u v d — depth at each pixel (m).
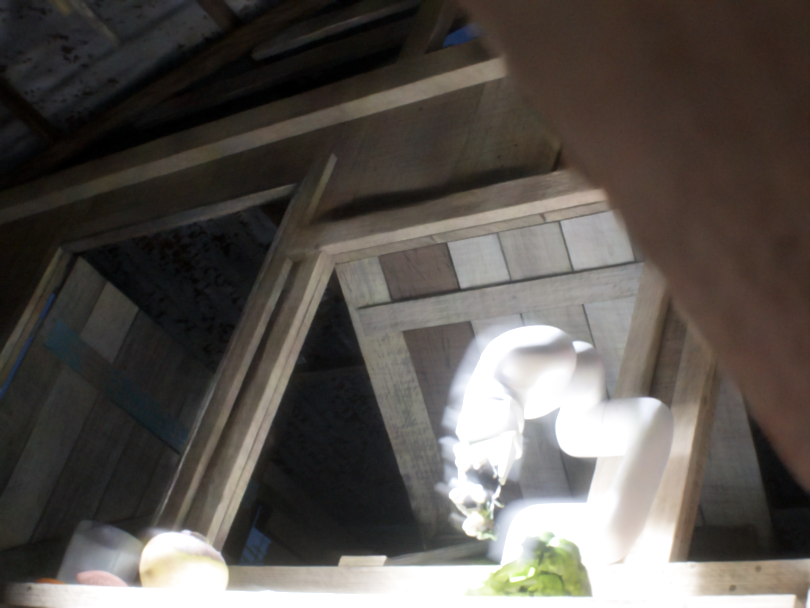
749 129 0.274
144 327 3.622
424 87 2.820
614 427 1.754
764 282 0.316
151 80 3.771
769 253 0.306
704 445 1.833
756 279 0.316
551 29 0.268
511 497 2.658
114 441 3.482
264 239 3.846
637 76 0.272
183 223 3.201
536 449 2.582
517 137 2.558
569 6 0.261
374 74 2.946
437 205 2.515
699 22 0.254
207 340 4.458
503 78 2.721
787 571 1.579
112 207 3.459
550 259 2.422
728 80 0.264
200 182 3.244
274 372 2.511
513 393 1.580
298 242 2.727
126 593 1.597
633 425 1.723
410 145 2.769
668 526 1.742
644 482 1.656
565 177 2.336
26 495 3.228
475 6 0.269
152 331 3.644
